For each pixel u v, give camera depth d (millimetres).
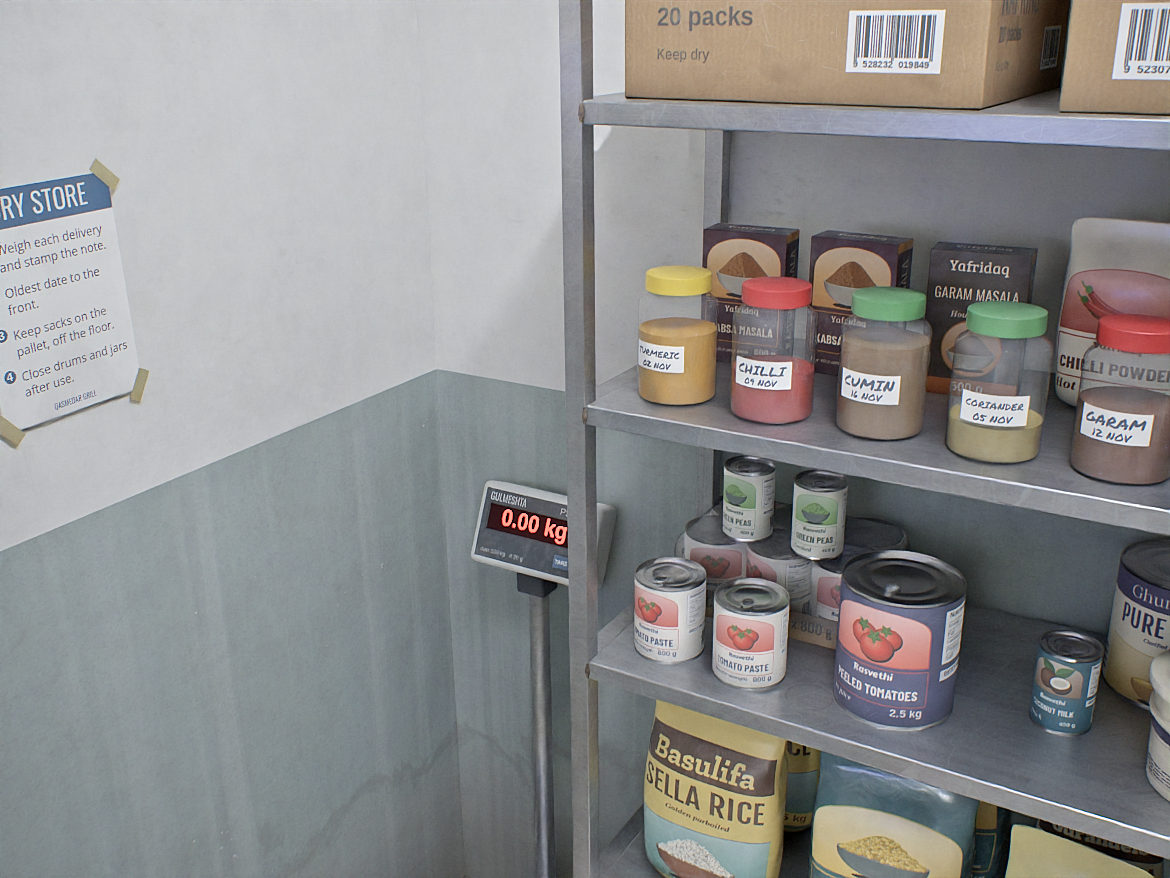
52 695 1601
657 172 1862
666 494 2039
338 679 2129
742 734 1677
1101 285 1399
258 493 1875
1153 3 1082
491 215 2053
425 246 2134
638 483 2063
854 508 1861
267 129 1762
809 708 1528
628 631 1721
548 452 2147
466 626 2394
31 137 1438
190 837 1873
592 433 1543
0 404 1454
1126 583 1510
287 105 1789
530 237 2025
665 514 2053
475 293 2123
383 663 2238
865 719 1494
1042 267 1604
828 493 1620
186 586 1777
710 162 1759
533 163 1976
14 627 1532
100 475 1608
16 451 1492
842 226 1732
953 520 1781
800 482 1651
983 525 1759
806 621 1674
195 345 1713
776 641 1553
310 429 1954
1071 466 1293
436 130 2059
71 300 1515
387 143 1999
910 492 1803
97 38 1492
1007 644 1673
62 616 1594
